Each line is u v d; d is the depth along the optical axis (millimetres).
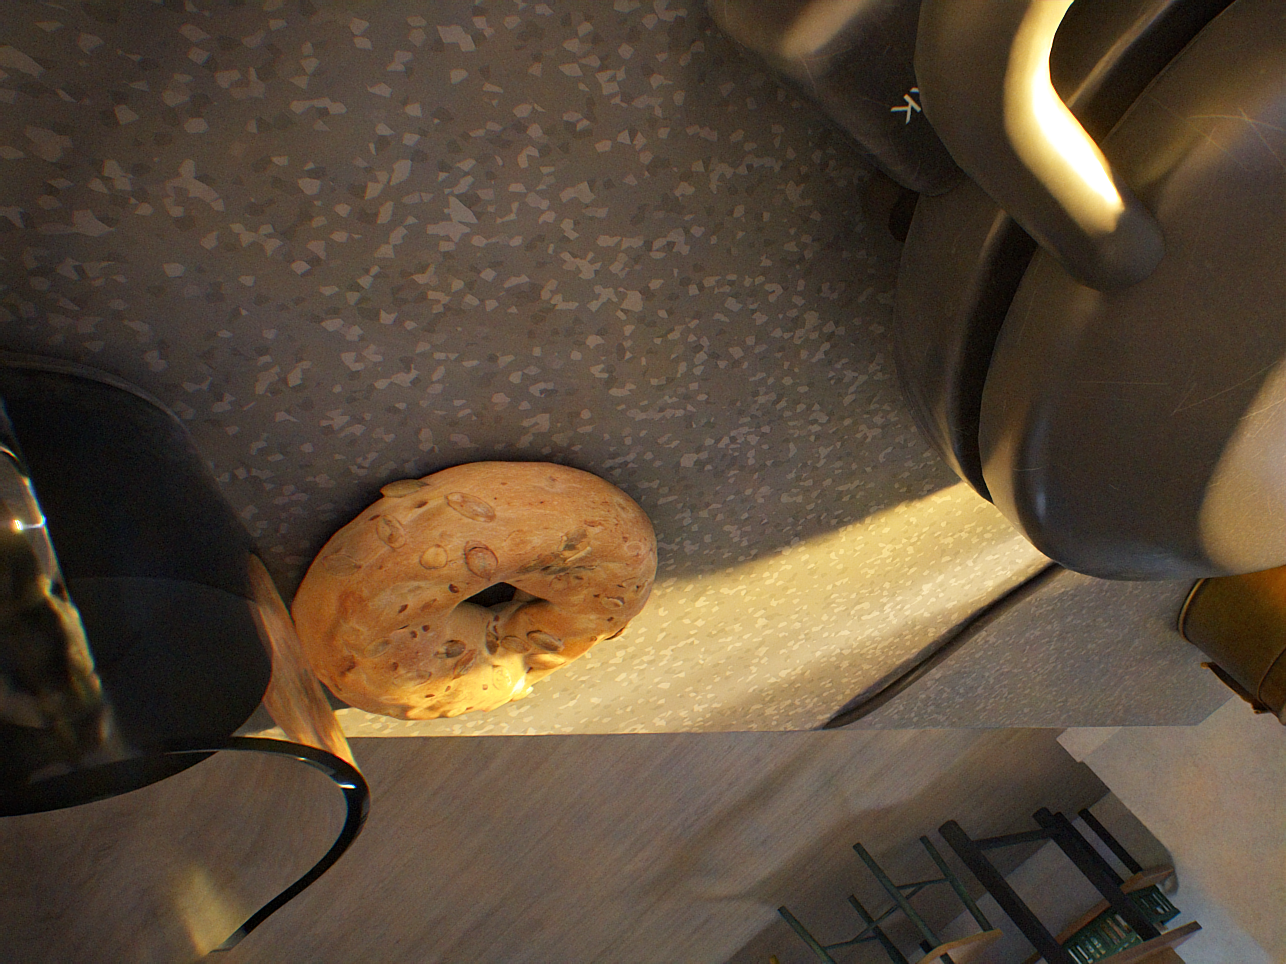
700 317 282
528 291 248
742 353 299
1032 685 626
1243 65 189
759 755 2683
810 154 261
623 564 294
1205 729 3657
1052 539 273
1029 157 164
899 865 4059
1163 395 222
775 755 2734
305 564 274
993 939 3690
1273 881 3478
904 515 409
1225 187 195
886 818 3568
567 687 377
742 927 3625
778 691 463
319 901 2118
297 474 252
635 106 228
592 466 302
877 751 3081
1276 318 209
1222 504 256
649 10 214
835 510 382
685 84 230
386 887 2214
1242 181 195
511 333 255
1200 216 198
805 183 267
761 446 334
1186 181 195
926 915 4884
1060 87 209
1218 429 229
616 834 2592
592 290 257
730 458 330
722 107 239
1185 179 195
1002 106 154
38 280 190
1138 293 207
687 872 3007
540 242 240
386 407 251
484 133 215
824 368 322
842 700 504
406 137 207
